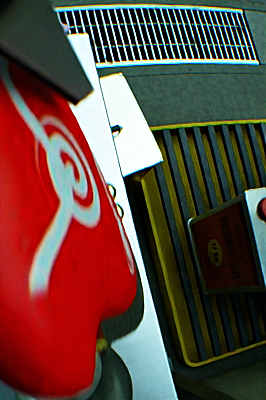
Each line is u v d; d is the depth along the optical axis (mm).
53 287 61
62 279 63
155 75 1180
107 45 1124
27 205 58
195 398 953
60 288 63
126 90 823
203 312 1315
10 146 55
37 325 59
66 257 65
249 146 1314
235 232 949
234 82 1282
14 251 56
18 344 58
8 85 54
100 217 80
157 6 1148
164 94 1199
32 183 58
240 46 1279
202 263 1170
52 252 62
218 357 1283
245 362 1409
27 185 58
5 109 53
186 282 1201
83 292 69
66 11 1048
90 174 80
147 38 1162
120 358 253
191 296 1212
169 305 1220
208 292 1200
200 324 1315
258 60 1314
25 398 298
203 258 1154
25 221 57
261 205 860
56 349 62
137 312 115
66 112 78
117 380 293
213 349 1266
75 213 69
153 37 1171
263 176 1260
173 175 1152
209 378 1349
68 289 65
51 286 61
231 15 1249
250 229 886
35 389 64
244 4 1262
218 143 1271
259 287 928
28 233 58
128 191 1086
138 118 841
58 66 53
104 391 326
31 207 58
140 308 119
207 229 1076
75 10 1056
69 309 65
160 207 1224
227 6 1239
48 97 69
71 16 1071
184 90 1221
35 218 59
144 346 372
